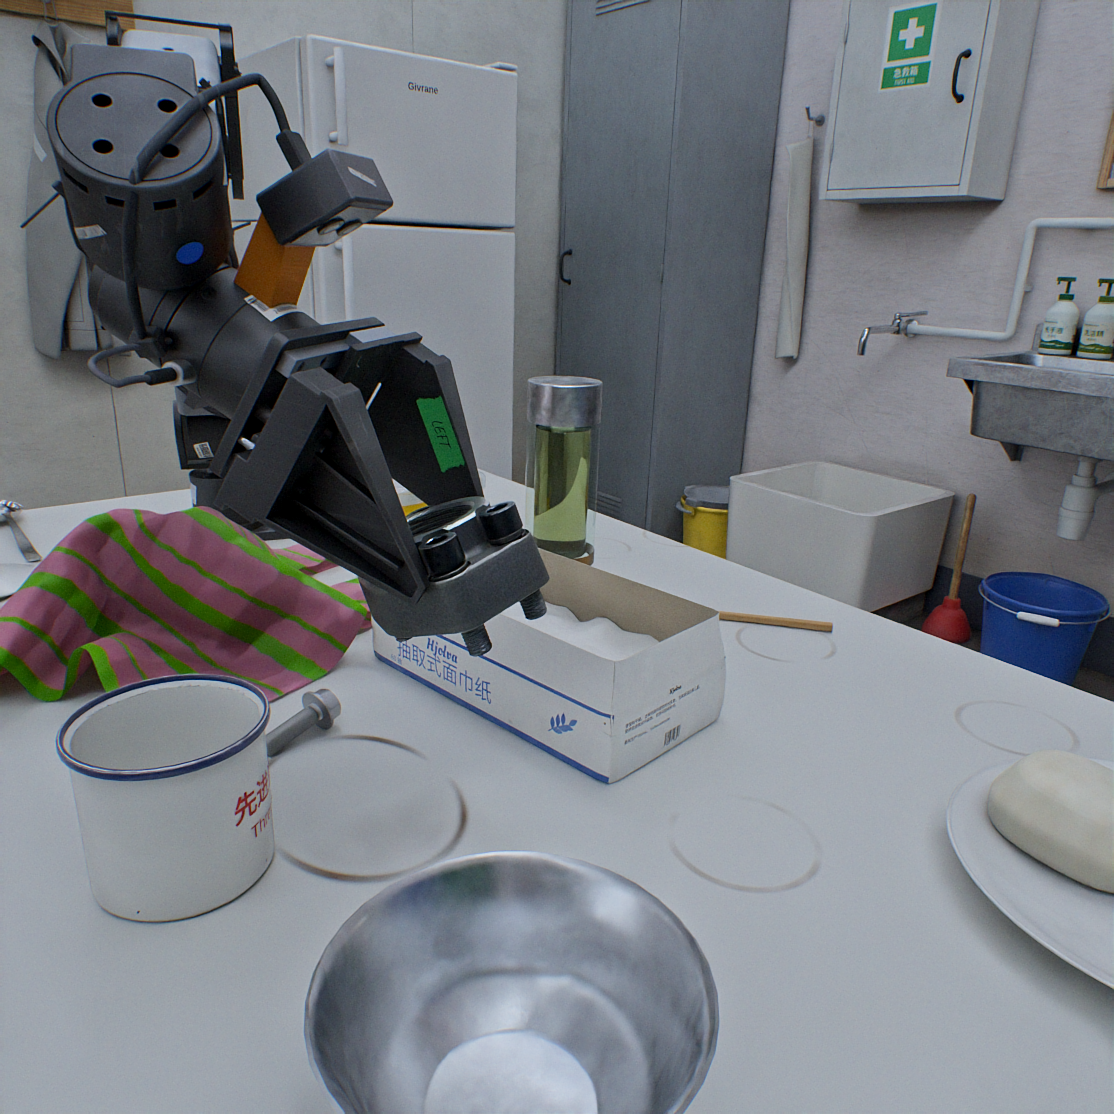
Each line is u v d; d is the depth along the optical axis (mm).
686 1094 246
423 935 327
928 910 406
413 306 2141
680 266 2732
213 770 370
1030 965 376
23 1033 327
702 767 514
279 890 404
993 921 400
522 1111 299
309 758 509
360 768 501
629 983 321
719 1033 338
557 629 619
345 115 1854
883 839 455
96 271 389
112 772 351
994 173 2268
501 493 1082
